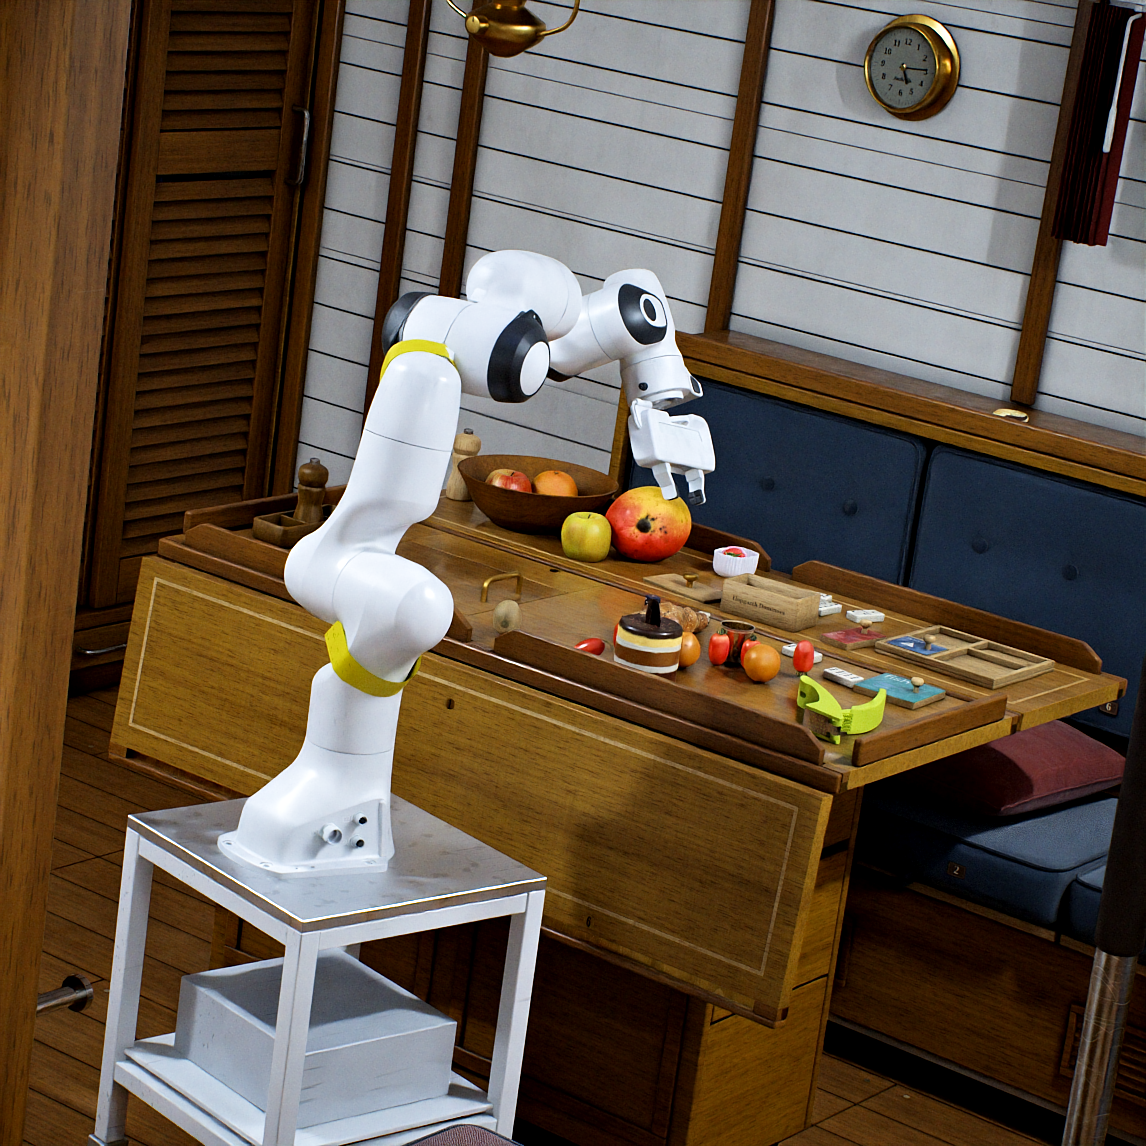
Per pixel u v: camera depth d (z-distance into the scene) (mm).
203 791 4538
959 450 5142
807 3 5555
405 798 4326
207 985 4102
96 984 4869
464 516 4961
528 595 4570
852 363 5564
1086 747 4891
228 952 4722
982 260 5413
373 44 6146
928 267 5477
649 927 4099
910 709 4271
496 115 5991
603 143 5852
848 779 3984
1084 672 4564
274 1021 4021
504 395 3947
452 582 4584
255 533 4663
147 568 4589
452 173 6047
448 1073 4107
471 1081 4478
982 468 5111
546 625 4433
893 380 5462
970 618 4674
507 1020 4078
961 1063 4813
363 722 3957
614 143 5837
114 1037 4126
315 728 3979
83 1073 4565
